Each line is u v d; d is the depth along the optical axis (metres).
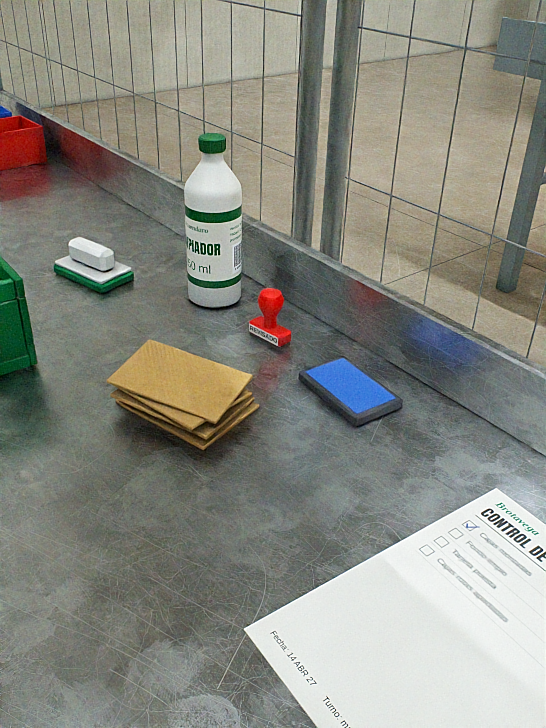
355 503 0.690
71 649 0.549
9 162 1.476
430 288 2.955
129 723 0.501
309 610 0.583
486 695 0.525
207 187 0.915
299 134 1.279
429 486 0.713
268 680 0.532
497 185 4.057
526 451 0.762
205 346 0.922
